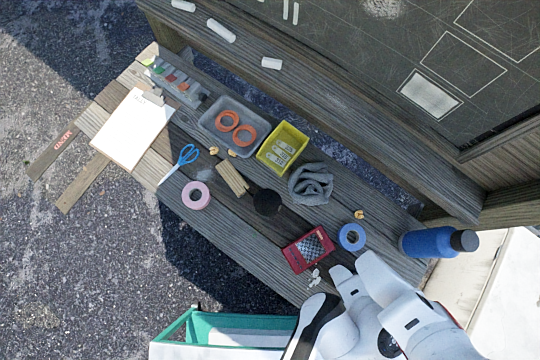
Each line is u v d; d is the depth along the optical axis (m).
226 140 0.889
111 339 1.406
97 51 1.952
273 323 1.284
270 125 0.871
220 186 0.850
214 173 0.861
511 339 0.992
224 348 0.823
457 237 0.564
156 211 1.629
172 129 0.897
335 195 0.857
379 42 0.466
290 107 0.918
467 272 1.260
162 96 0.923
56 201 1.608
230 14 0.654
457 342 0.271
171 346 0.812
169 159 0.868
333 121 0.625
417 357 0.288
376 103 0.628
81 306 1.446
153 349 0.806
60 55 1.933
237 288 1.528
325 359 0.461
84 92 1.844
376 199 0.859
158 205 1.640
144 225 1.602
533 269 1.078
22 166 1.667
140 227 1.597
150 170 0.855
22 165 1.669
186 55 1.069
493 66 0.361
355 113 0.636
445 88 0.451
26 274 1.476
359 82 0.581
